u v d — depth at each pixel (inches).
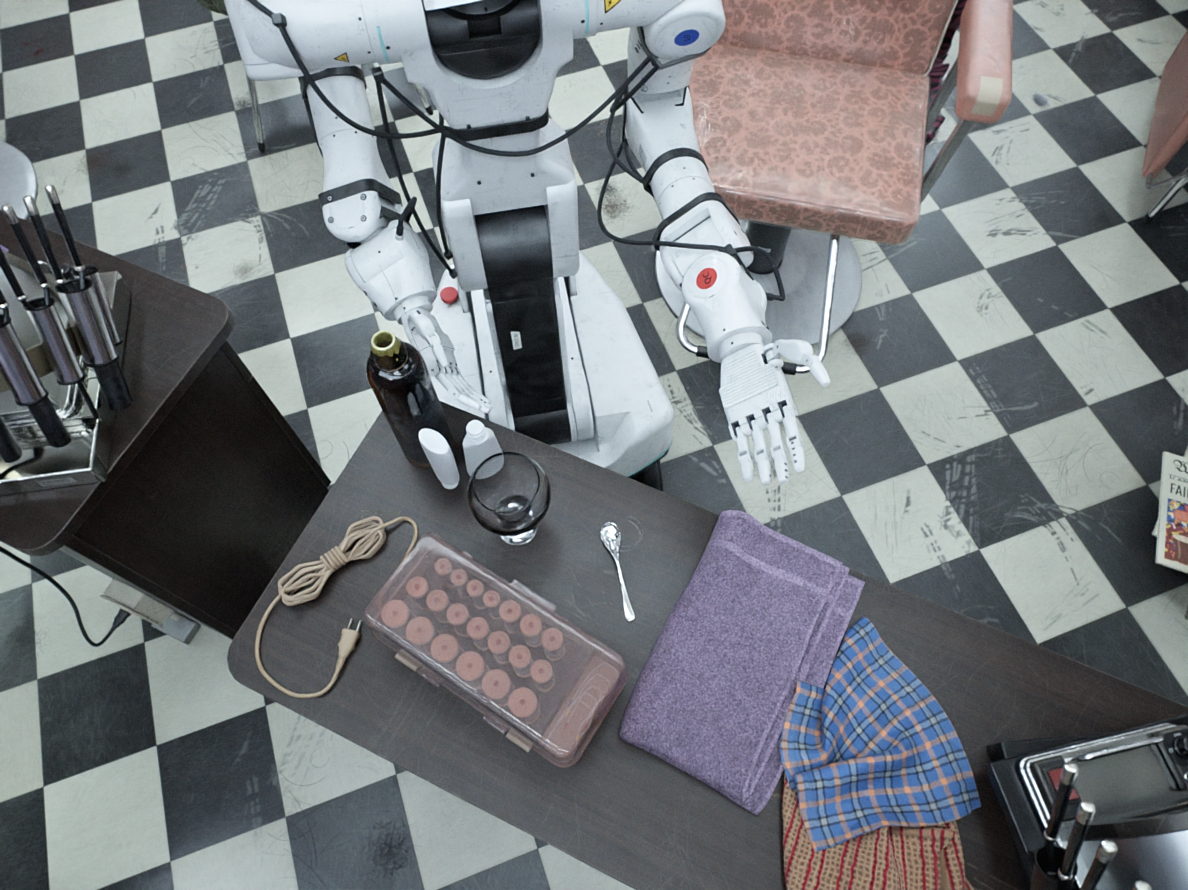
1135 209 92.43
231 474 60.50
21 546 44.96
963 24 64.59
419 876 63.37
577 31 35.33
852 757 39.05
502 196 44.92
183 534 57.85
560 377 58.92
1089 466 78.11
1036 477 77.69
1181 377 82.37
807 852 36.92
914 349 84.47
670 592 43.11
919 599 42.69
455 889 62.92
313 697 40.99
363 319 87.47
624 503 45.46
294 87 104.09
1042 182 94.52
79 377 43.26
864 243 90.92
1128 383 82.17
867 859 36.17
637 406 64.95
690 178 42.19
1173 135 83.67
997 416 80.74
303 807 65.76
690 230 41.26
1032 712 40.04
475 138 40.08
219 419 56.76
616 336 68.02
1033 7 108.49
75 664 71.31
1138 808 35.19
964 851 37.35
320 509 45.63
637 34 39.37
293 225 93.64
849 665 40.41
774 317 85.24
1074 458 78.52
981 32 61.93
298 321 87.51
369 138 44.24
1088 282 87.93
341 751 67.64
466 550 44.38
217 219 94.26
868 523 75.89
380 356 37.57
